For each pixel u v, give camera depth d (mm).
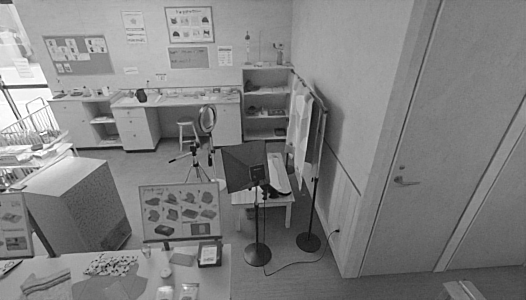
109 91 3916
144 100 3616
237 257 2334
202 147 4117
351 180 1881
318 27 2497
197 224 1244
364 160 1674
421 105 1401
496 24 1215
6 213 1187
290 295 2026
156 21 3561
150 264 1366
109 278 1297
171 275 1308
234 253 2372
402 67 1285
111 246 2397
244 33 3710
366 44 1580
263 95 4178
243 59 3889
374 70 1500
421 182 1678
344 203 2038
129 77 3912
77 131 3872
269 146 4114
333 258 2311
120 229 2598
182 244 2469
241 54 3851
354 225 1854
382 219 1827
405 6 1200
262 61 3922
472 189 1738
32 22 3472
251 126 4441
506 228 1965
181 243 2479
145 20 3547
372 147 1563
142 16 3519
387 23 1349
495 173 1675
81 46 3648
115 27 3565
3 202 1179
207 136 4453
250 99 4198
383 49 1397
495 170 1662
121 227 2431
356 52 1718
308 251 2364
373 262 2069
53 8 3408
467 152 1580
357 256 2011
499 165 1643
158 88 3922
